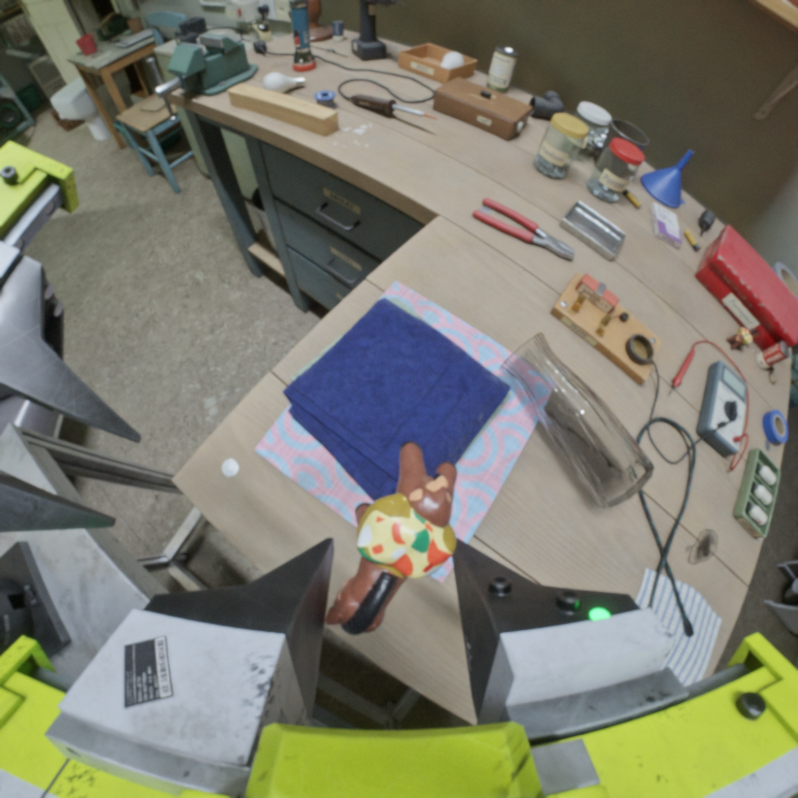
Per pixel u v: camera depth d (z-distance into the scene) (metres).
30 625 0.243
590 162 0.622
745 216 0.579
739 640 1.092
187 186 1.645
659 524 0.384
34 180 0.076
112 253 1.464
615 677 0.054
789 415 1.534
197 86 0.605
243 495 0.358
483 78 0.719
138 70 1.446
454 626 0.333
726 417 0.412
